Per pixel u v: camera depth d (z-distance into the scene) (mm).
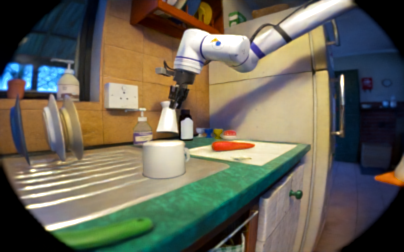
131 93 712
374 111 2801
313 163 793
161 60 876
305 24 523
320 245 966
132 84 762
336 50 2878
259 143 750
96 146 645
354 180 2093
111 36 678
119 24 699
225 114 1063
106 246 135
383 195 1544
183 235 169
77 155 372
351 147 2912
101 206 209
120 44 711
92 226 165
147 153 337
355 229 1069
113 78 698
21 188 240
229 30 1021
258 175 340
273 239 457
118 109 718
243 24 963
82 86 703
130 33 741
